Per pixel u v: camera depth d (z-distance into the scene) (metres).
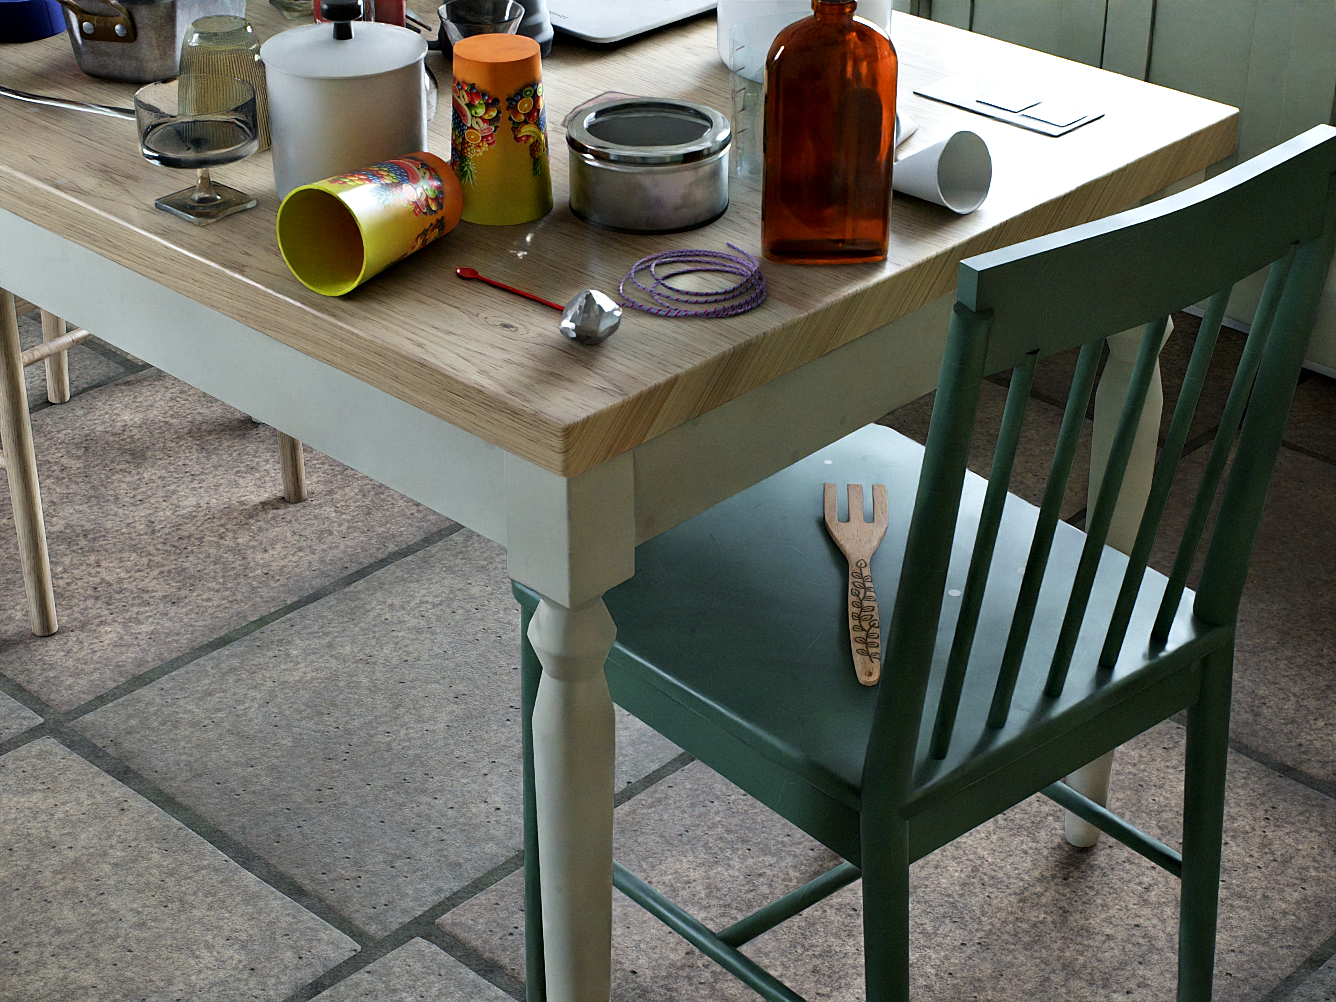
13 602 2.832
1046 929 2.329
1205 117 2.058
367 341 1.690
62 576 2.882
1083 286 1.571
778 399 1.798
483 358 1.657
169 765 2.555
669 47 2.206
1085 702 1.855
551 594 1.677
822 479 2.151
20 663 2.721
